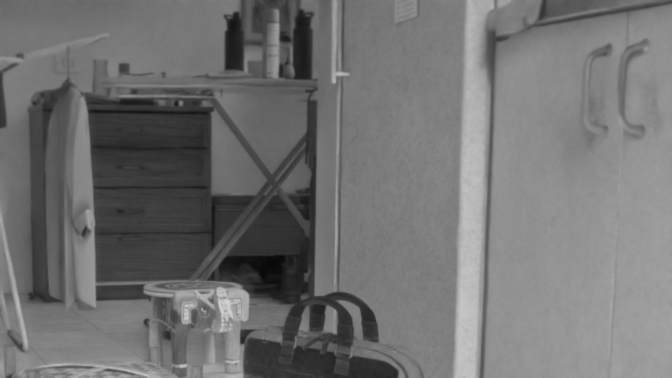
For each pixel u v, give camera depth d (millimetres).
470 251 2240
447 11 2223
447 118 2249
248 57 5651
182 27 5520
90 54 5401
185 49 5543
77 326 4417
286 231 5458
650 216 1762
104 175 5090
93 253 3850
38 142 5119
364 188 2630
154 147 5154
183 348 3389
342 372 2107
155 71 5515
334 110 2768
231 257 5771
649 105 1747
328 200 2832
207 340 3620
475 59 2173
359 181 2654
